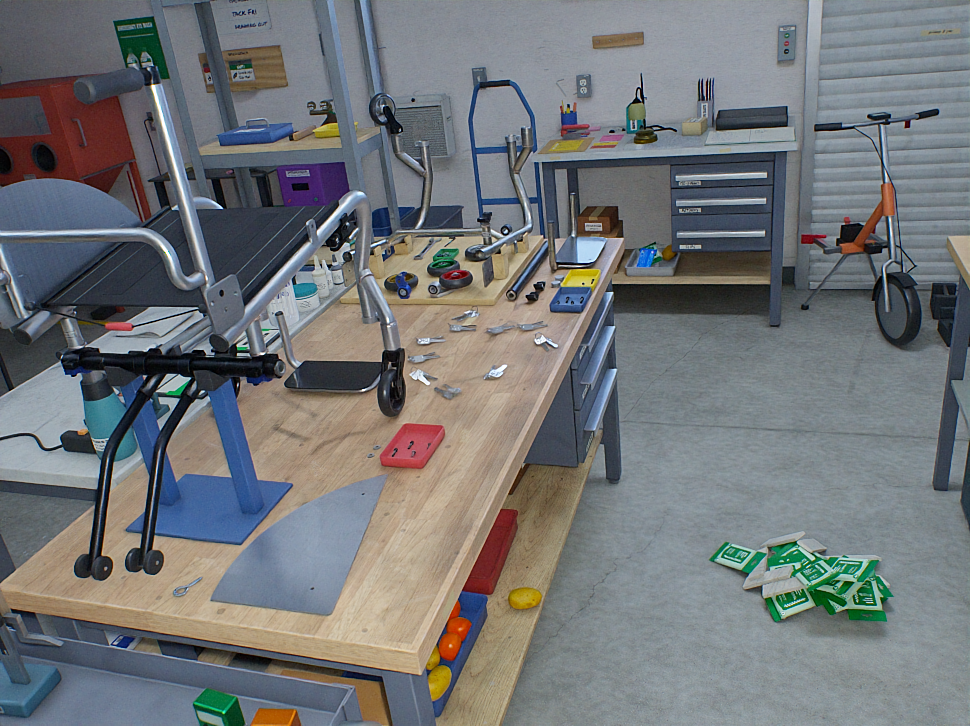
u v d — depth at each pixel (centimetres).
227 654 213.5
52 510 329.1
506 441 162.8
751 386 356.6
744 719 205.3
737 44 412.5
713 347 394.9
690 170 387.2
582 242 263.2
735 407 342.2
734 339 400.2
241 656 244.4
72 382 213.3
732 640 228.9
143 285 138.5
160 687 128.5
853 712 203.7
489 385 185.5
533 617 213.3
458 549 134.1
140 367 140.1
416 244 283.3
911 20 382.5
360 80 478.9
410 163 276.7
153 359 140.0
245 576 133.4
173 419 134.6
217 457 169.8
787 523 271.5
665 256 439.8
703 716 207.5
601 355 253.2
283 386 197.0
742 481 295.2
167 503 153.7
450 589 126.5
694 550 264.5
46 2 517.9
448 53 457.1
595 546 271.8
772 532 268.2
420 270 257.7
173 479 153.9
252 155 269.7
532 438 169.3
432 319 224.8
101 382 167.7
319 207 154.4
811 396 343.4
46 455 178.9
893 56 390.9
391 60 468.3
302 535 141.7
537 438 247.9
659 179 452.4
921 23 382.1
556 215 416.0
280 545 139.9
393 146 273.4
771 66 412.2
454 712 188.7
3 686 128.3
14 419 197.1
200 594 131.1
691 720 206.8
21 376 458.4
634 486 299.7
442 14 449.0
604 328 271.2
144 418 146.2
